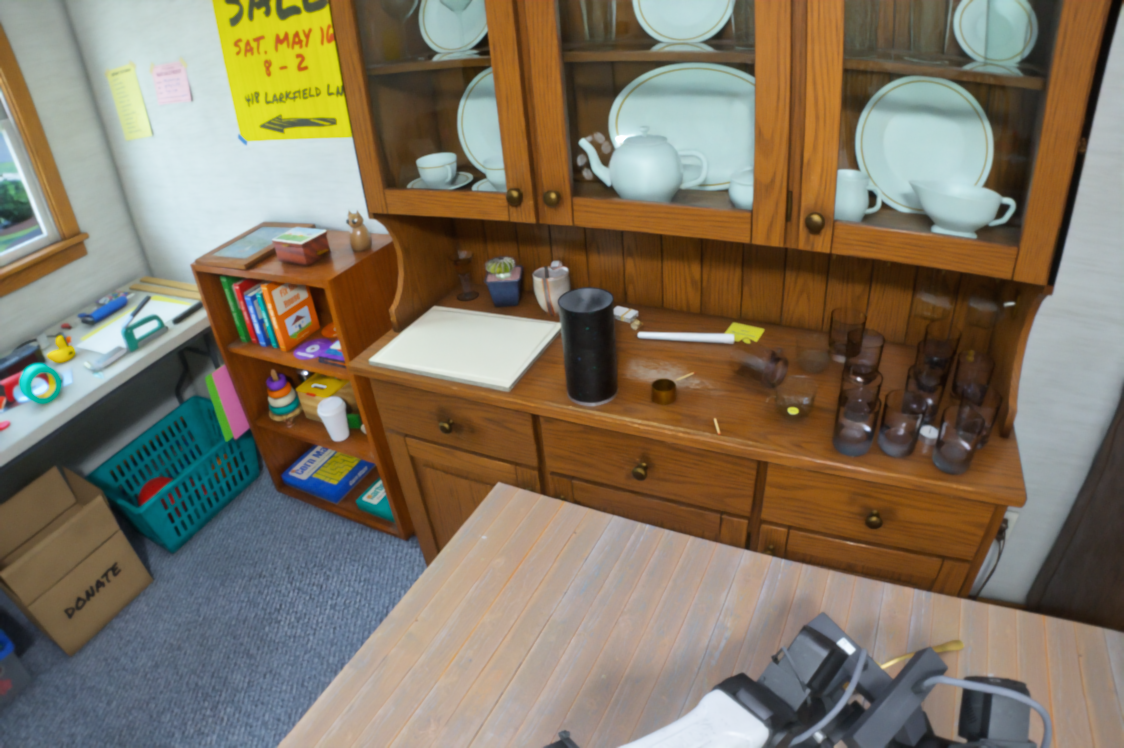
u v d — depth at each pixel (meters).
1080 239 1.085
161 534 2.033
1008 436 1.042
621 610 1.028
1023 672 0.813
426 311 1.655
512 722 0.866
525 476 1.437
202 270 1.806
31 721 1.519
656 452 1.241
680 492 1.268
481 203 1.253
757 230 1.051
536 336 1.473
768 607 1.001
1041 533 1.435
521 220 1.235
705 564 1.094
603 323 1.170
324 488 2.195
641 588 1.063
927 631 0.911
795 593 1.017
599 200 1.147
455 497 1.596
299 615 1.876
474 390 1.329
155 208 2.312
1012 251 0.876
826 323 1.402
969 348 1.277
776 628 0.964
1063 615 1.251
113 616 1.850
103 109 2.161
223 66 1.792
